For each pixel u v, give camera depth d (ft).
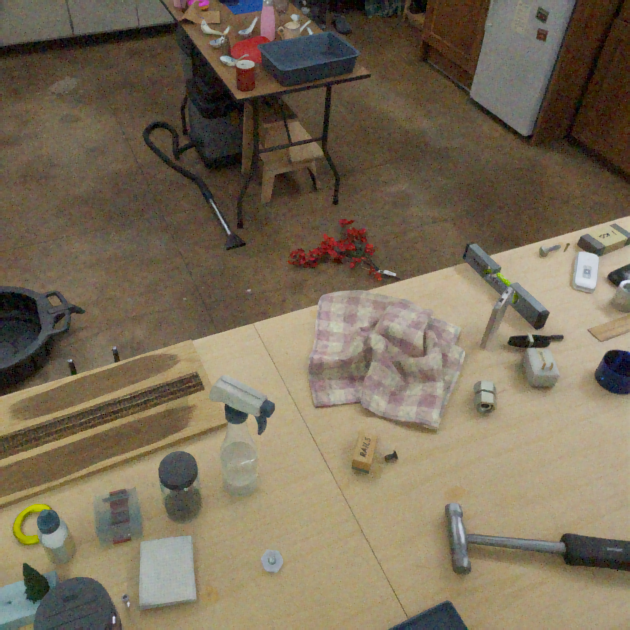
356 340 3.736
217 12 10.424
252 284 9.425
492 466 3.346
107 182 11.353
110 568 2.960
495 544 2.992
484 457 3.383
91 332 8.718
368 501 3.197
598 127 11.442
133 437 3.415
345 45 9.085
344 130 12.693
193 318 8.911
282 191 11.177
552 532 3.095
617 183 11.294
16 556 3.004
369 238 10.218
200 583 2.910
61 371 8.225
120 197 11.025
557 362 3.856
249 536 3.066
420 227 10.422
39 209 10.755
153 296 9.235
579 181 11.347
